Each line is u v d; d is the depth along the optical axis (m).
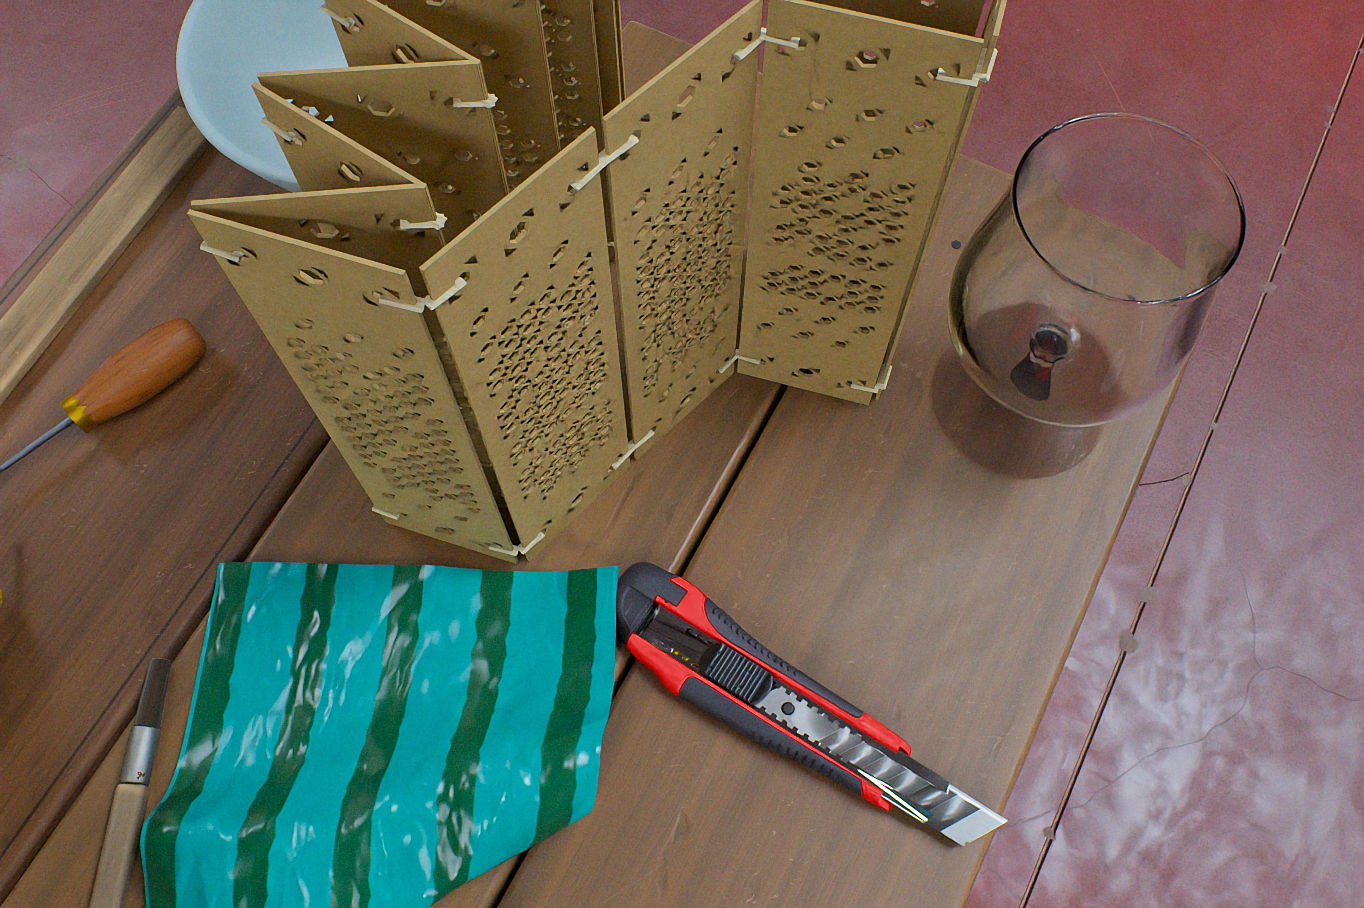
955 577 0.518
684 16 1.658
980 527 0.527
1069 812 1.229
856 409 0.550
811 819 0.478
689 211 0.410
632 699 0.498
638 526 0.528
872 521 0.528
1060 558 0.521
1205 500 1.366
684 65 0.339
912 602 0.513
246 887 0.443
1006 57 1.625
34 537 0.528
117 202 0.591
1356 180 1.541
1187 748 1.254
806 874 0.469
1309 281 1.481
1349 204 1.526
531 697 0.484
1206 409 1.411
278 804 0.460
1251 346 1.445
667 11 1.662
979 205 0.594
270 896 0.441
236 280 0.346
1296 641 1.299
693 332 0.487
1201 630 1.305
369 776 0.463
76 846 0.476
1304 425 1.402
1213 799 1.233
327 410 0.421
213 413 0.552
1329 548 1.341
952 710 0.495
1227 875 1.203
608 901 0.466
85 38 1.652
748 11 0.345
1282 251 1.497
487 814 0.451
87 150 1.575
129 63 1.633
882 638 0.507
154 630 0.511
